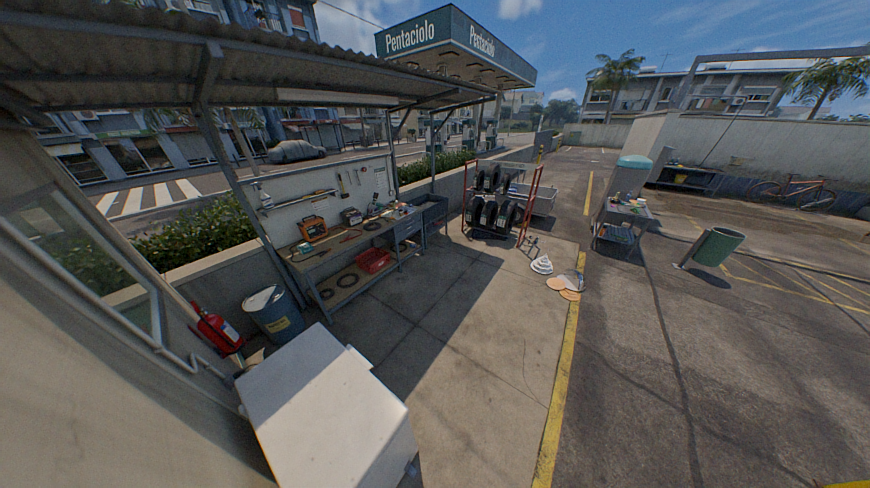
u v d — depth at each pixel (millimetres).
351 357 1168
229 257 1861
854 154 4273
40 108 884
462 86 2101
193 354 1051
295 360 1156
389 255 2979
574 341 2088
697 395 1595
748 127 5175
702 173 6140
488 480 1268
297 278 2397
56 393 386
